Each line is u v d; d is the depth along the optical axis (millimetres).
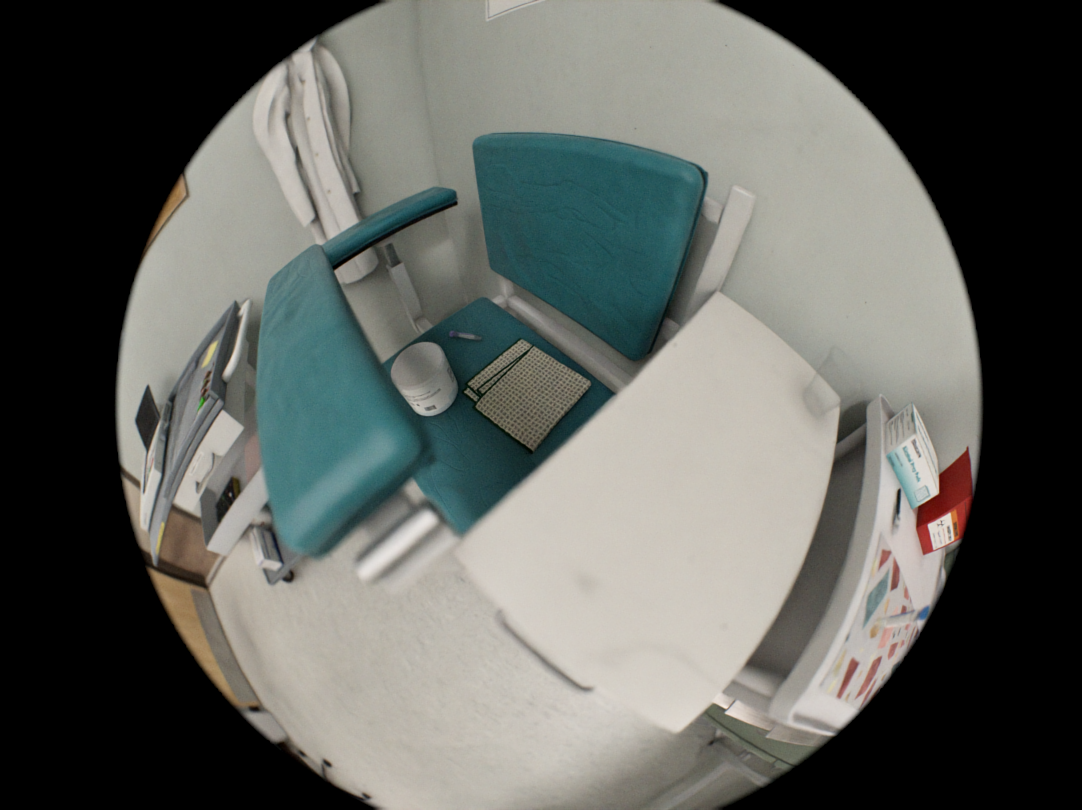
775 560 157
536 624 150
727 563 163
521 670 641
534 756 406
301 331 190
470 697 564
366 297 869
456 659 649
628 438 220
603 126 305
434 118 497
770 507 182
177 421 212
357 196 573
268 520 674
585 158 267
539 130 384
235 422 298
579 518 189
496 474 474
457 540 170
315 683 426
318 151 310
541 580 166
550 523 187
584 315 505
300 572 727
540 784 293
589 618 151
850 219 131
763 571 154
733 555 166
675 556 171
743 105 131
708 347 271
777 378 252
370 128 411
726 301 318
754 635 125
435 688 569
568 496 197
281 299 233
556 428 518
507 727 494
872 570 90
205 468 238
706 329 286
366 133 416
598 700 565
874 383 212
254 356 580
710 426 224
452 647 673
